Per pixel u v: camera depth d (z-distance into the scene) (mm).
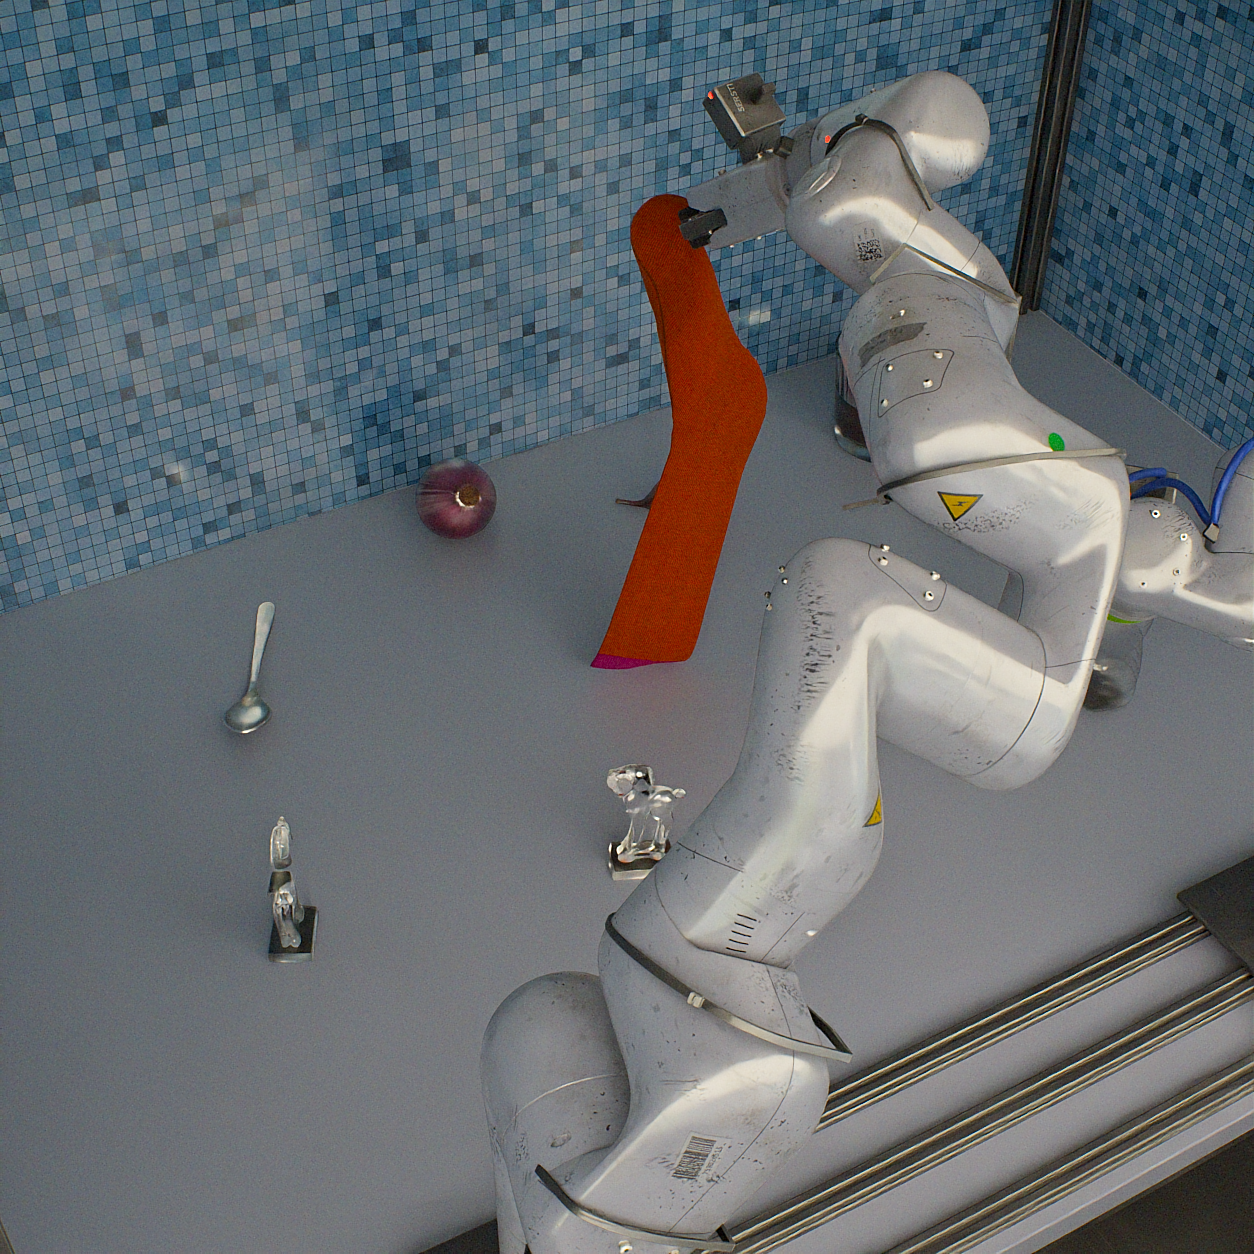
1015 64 1942
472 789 1569
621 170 1776
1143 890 1492
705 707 1647
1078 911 1476
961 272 1106
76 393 1628
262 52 1519
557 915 1467
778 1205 1252
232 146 1558
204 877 1491
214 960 1428
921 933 1458
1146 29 1845
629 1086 951
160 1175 1284
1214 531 1224
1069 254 2074
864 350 985
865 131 1131
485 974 1423
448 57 1608
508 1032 986
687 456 1542
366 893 1482
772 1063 858
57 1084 1339
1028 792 1574
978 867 1510
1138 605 1232
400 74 1595
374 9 1545
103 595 1751
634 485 1890
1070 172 2026
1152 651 1710
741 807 884
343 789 1567
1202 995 1388
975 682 889
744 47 1758
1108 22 1891
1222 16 1747
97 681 1662
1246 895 1455
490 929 1456
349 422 1799
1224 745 1619
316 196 1628
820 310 2022
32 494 1668
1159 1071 1360
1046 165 2015
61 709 1634
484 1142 1310
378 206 1666
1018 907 1478
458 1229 1257
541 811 1551
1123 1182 1289
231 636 1710
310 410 1767
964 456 905
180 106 1512
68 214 1521
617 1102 940
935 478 912
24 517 1678
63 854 1507
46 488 1672
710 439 1542
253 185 1591
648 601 1622
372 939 1447
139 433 1686
